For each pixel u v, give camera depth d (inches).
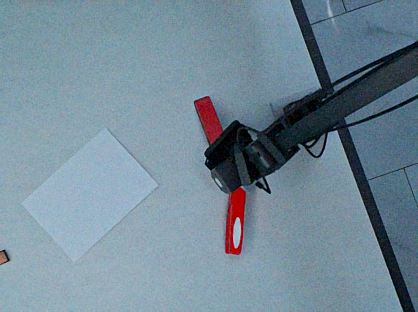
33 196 36.31
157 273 36.28
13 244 36.49
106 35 37.17
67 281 36.32
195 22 37.14
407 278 65.84
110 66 37.05
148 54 37.07
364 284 36.08
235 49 37.01
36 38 37.21
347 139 36.72
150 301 36.18
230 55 37.00
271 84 36.86
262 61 36.95
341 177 36.47
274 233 36.33
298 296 36.09
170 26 37.15
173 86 36.93
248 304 36.10
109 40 37.15
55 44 37.18
